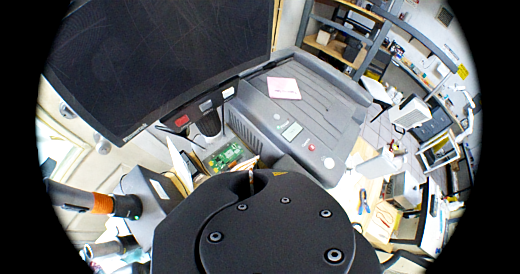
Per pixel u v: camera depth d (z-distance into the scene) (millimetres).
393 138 1415
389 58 1121
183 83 85
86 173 185
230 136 367
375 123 1550
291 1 475
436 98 849
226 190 55
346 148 219
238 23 83
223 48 90
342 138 237
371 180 332
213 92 118
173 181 302
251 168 167
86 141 175
